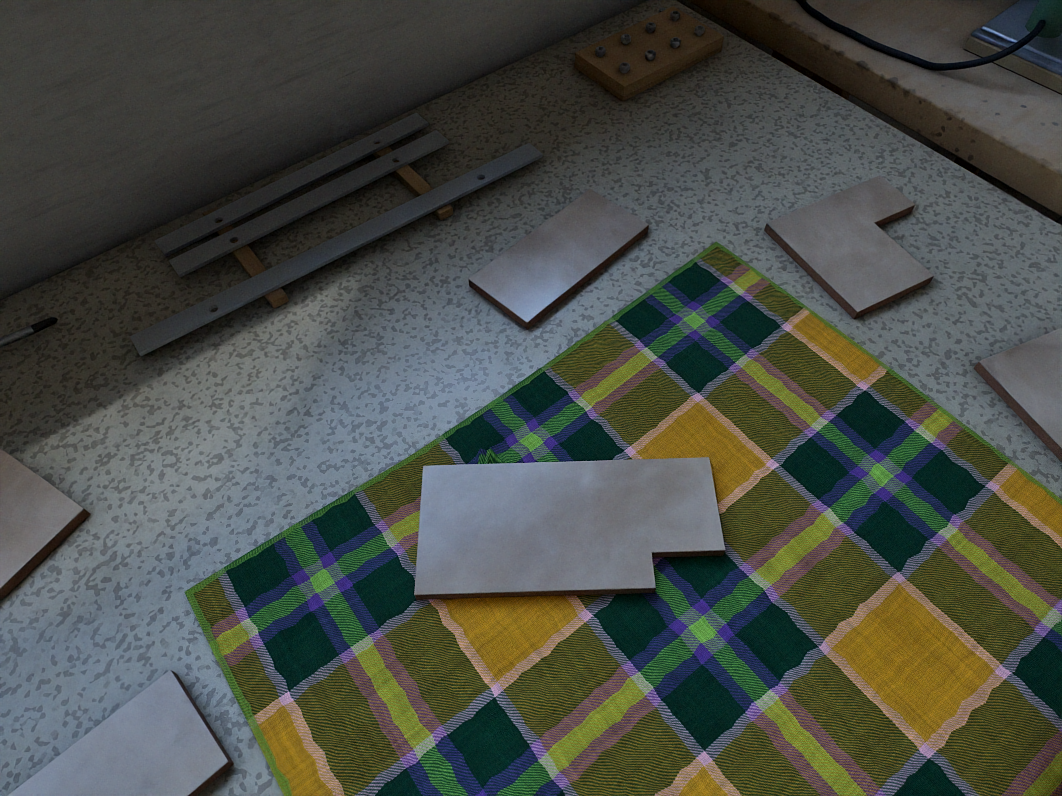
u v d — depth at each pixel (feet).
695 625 1.278
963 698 1.199
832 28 2.168
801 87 2.128
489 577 1.305
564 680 1.232
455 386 1.573
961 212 1.832
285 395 1.569
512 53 2.247
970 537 1.357
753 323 1.645
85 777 1.146
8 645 1.288
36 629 1.303
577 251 1.749
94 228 1.800
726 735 1.181
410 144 1.966
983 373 1.550
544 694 1.221
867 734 1.175
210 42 1.683
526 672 1.241
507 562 1.319
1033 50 2.013
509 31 2.186
